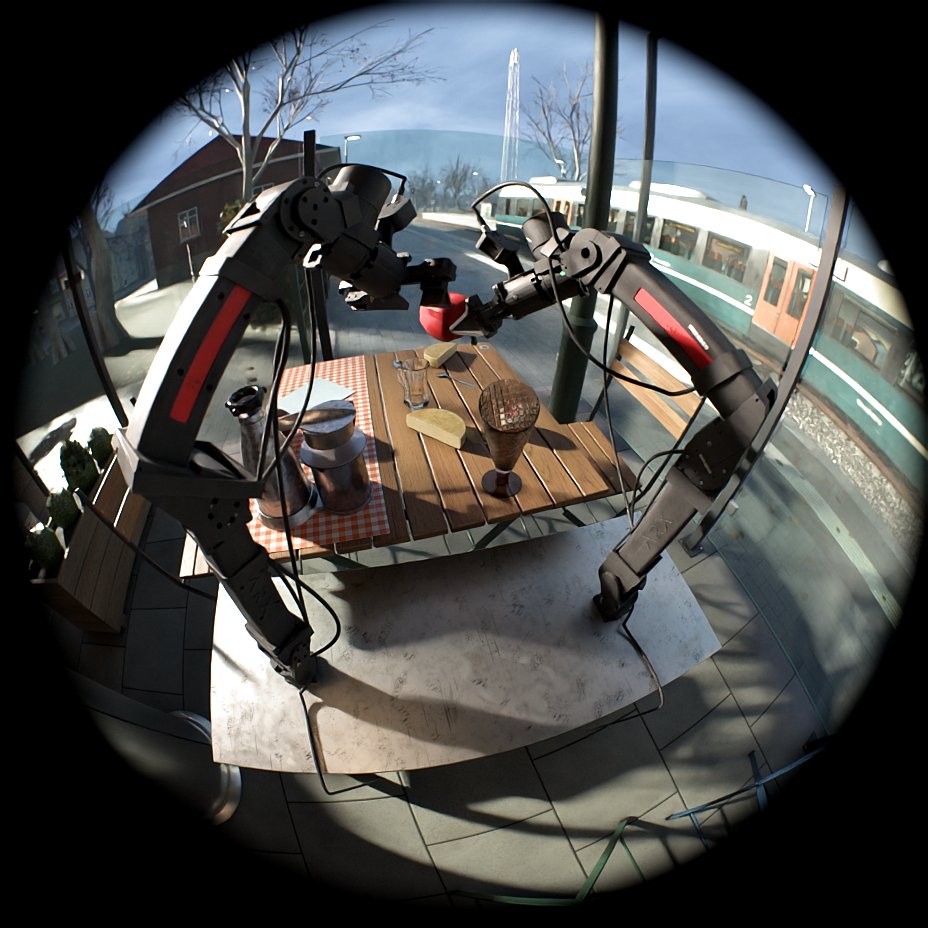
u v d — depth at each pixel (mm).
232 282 184
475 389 885
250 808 483
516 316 451
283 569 308
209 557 249
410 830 547
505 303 435
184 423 186
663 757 689
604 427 2051
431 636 505
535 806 621
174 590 1050
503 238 411
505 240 410
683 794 553
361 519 558
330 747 343
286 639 356
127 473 146
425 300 365
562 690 434
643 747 736
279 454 286
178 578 1099
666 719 801
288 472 497
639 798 587
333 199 218
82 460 818
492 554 631
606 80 708
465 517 573
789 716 638
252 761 291
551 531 1454
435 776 707
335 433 468
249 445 444
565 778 691
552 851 481
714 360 255
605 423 2085
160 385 162
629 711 850
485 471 658
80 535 701
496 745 369
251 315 212
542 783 685
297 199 191
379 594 556
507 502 602
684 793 555
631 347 1053
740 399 244
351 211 240
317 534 527
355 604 537
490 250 403
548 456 698
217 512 218
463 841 526
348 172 245
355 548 520
